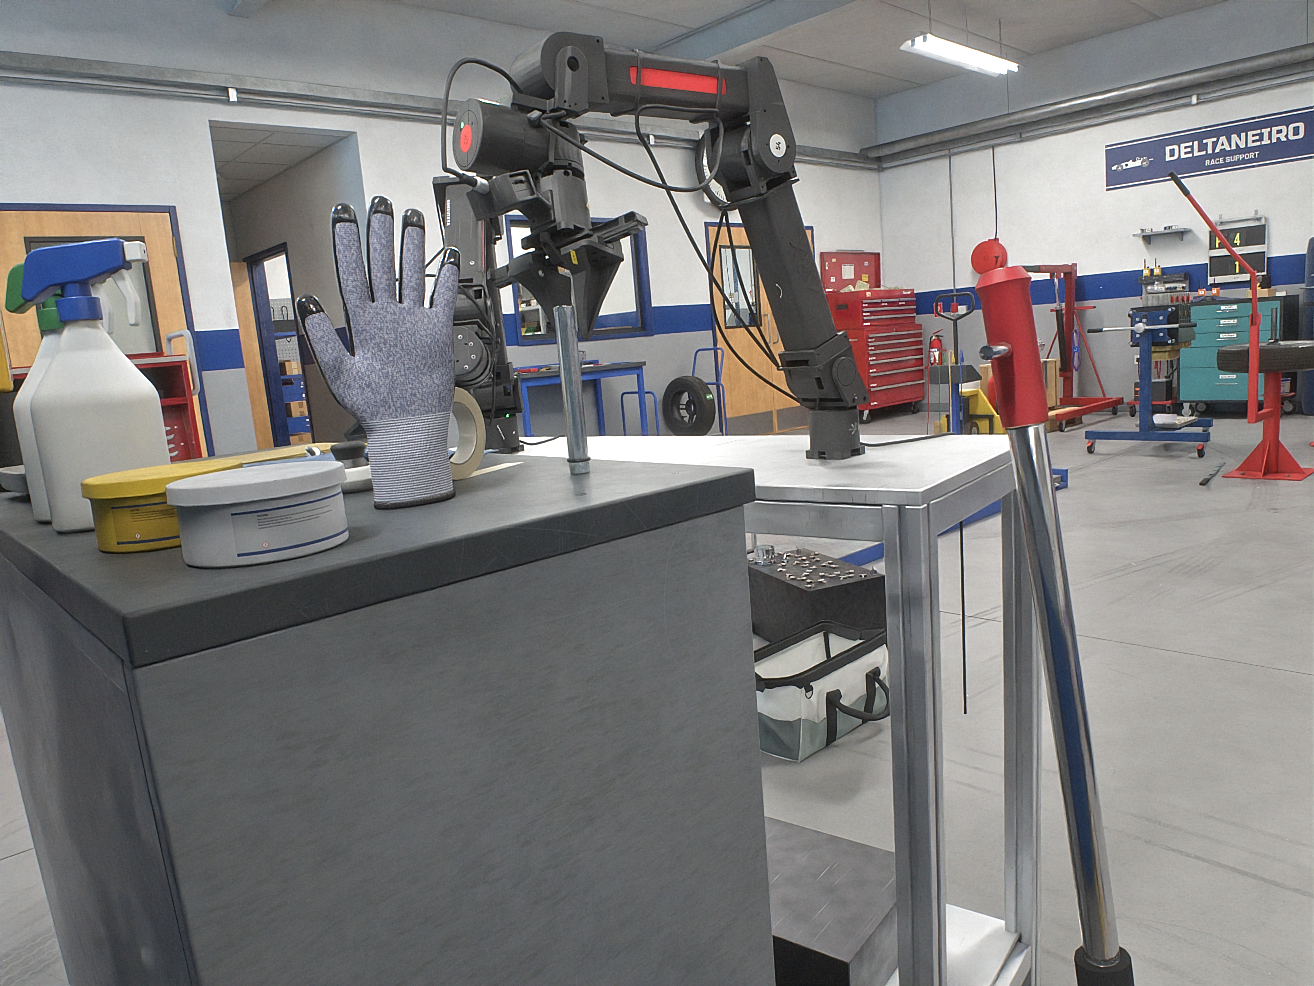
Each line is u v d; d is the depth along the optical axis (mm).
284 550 556
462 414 886
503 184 747
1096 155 8433
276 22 5650
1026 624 1179
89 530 742
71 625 593
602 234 808
